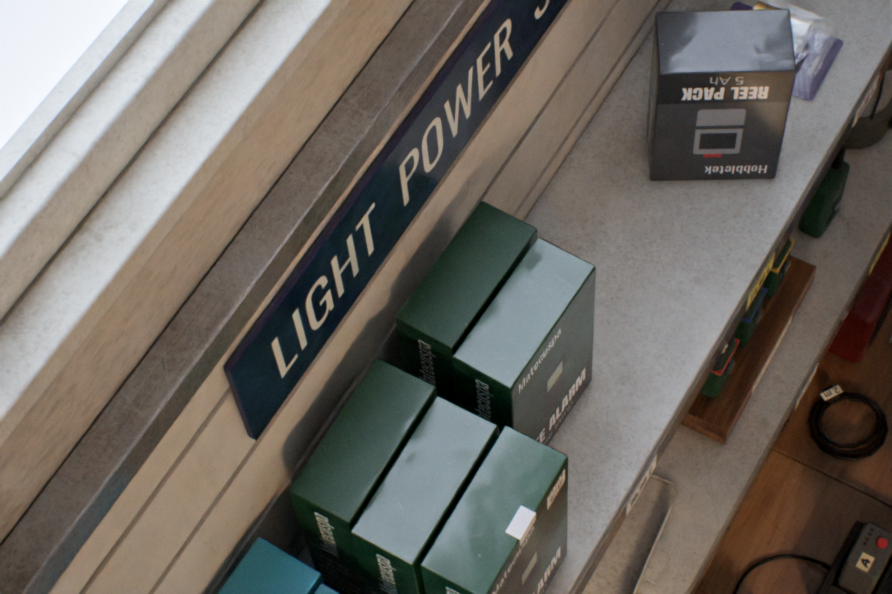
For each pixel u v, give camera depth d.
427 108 1.255
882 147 2.144
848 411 2.401
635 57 1.716
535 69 1.463
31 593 1.037
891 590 2.203
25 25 0.958
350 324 1.335
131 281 1.049
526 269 1.365
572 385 1.480
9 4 0.936
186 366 1.101
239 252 1.142
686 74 1.492
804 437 2.385
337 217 1.205
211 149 1.037
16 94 0.979
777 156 1.597
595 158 1.657
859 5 1.731
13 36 0.952
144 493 1.130
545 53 1.468
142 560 1.175
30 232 0.971
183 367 1.100
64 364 0.989
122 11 1.025
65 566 1.062
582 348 1.450
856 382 2.423
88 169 0.997
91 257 1.002
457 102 1.305
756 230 1.604
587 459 1.496
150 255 1.057
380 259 1.306
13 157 0.975
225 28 1.068
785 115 1.541
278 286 1.177
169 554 1.213
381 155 1.230
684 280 1.581
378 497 1.273
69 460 1.072
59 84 0.999
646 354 1.545
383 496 1.274
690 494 1.924
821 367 2.438
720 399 1.941
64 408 1.044
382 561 1.276
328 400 1.366
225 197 1.113
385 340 1.426
